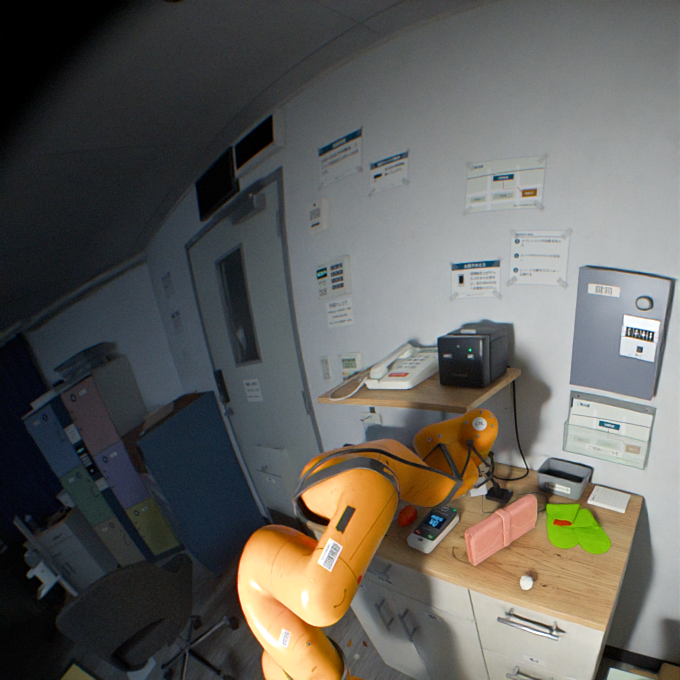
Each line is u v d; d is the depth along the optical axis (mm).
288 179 512
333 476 338
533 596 813
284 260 749
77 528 1035
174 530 1682
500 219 637
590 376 839
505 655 1031
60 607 1004
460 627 1005
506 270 743
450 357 752
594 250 660
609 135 426
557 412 1007
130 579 660
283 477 1530
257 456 1526
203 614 1546
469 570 849
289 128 364
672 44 213
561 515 995
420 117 409
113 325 748
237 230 637
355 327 941
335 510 344
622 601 1459
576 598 819
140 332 943
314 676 382
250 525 1995
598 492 1076
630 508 1054
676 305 707
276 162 452
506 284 772
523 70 309
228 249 699
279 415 1333
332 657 417
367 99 343
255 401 1314
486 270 750
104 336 734
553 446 1088
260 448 1500
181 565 1111
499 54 273
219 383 1247
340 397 790
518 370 905
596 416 969
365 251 734
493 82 336
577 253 675
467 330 736
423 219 652
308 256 746
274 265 770
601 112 382
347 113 368
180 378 1370
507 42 246
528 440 1098
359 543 345
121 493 1220
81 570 1147
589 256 674
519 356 915
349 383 868
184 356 1207
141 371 1109
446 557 871
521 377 959
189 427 1247
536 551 908
